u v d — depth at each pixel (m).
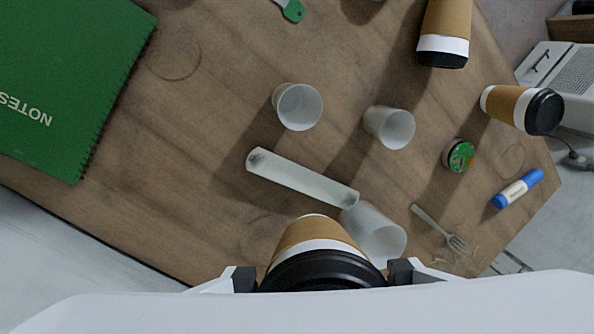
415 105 0.426
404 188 0.477
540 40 1.539
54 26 0.265
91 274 0.329
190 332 0.084
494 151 0.506
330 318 0.088
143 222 0.381
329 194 0.416
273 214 0.429
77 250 0.340
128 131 0.335
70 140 0.309
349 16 0.354
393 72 0.397
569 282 0.090
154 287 0.391
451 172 0.494
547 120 0.369
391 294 0.098
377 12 0.361
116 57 0.293
